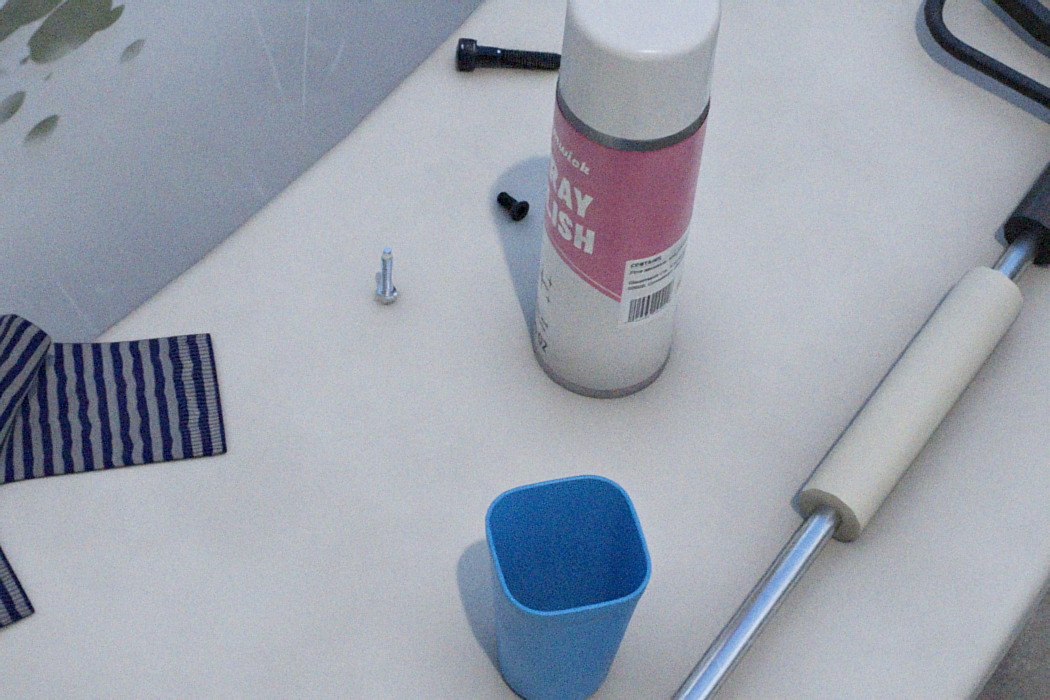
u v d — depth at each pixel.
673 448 1.227
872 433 1.199
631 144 1.094
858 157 1.340
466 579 1.179
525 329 1.264
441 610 1.169
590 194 1.126
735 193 1.322
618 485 1.094
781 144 1.343
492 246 1.294
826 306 1.282
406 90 1.352
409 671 1.150
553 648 1.085
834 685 1.156
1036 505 1.218
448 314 1.267
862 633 1.173
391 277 1.256
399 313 1.266
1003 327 1.251
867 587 1.187
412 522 1.196
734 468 1.222
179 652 1.149
